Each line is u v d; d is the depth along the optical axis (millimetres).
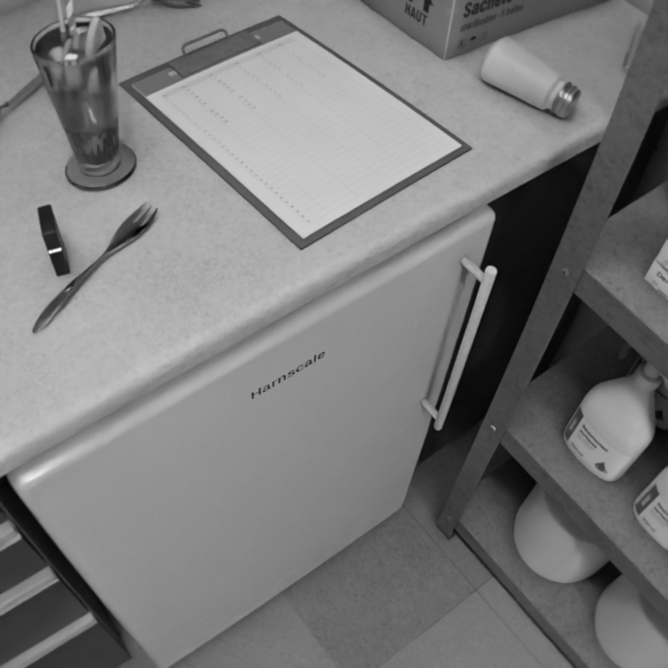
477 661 1307
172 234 670
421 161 738
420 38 863
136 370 586
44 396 566
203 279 642
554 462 1046
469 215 779
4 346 591
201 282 640
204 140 740
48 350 591
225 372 662
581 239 762
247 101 780
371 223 690
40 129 750
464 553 1431
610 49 898
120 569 813
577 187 985
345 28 882
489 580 1400
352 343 780
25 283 630
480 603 1373
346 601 1365
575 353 1159
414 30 865
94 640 1035
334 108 780
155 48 841
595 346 1169
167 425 659
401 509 1480
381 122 770
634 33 913
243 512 924
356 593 1375
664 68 576
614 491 1022
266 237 674
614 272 782
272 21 879
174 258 654
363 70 831
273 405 765
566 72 858
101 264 646
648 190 1147
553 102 778
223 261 655
